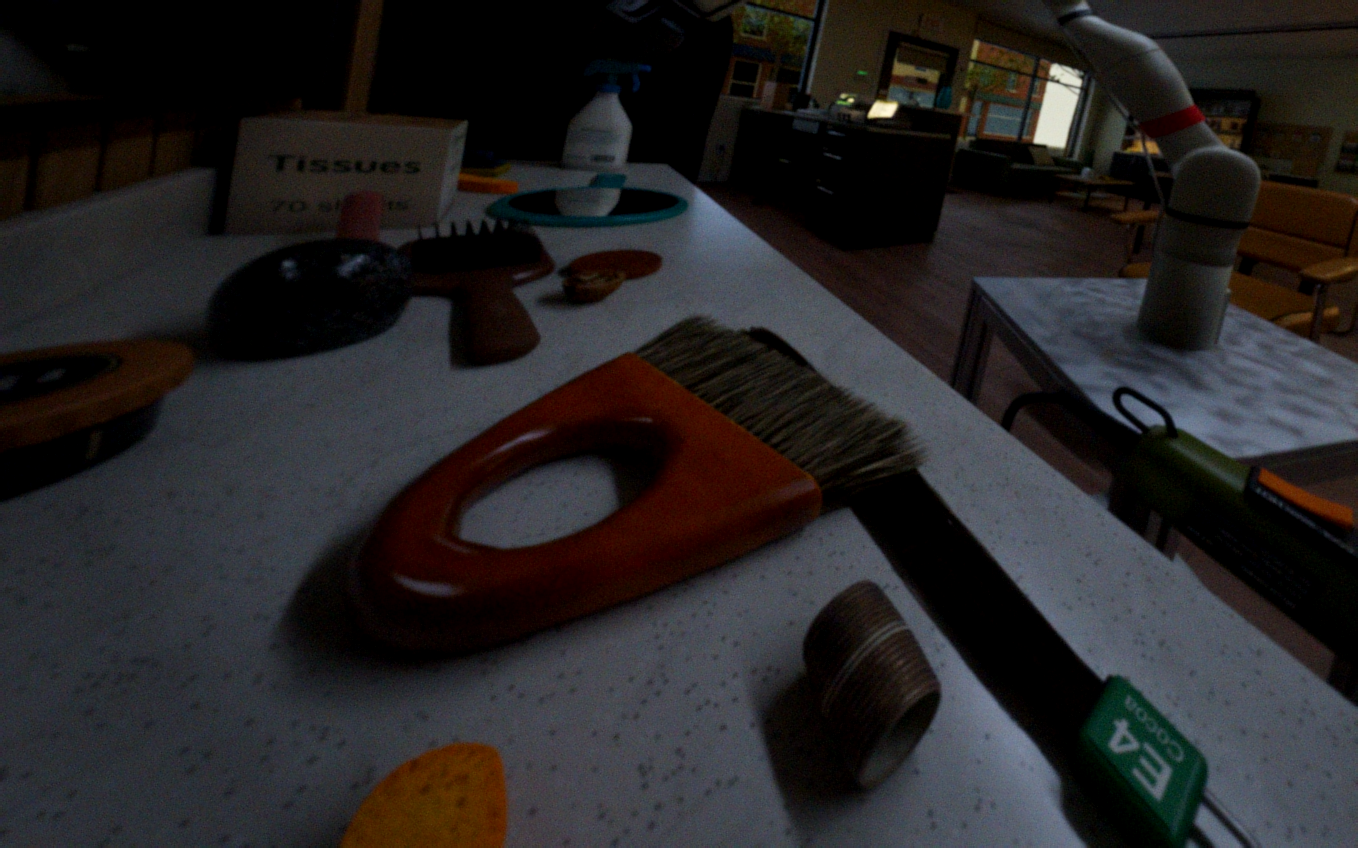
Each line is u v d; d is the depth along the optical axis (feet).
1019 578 0.548
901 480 0.654
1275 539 0.589
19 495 0.497
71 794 0.313
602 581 0.446
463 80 2.628
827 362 0.956
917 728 0.391
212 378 0.700
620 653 0.428
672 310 1.094
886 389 0.889
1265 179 11.095
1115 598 0.538
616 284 1.093
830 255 7.823
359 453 0.603
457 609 0.402
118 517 0.490
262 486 0.543
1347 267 3.833
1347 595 0.541
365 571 0.424
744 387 0.755
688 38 3.320
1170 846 0.331
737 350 0.863
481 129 2.743
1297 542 0.581
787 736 0.386
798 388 0.770
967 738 0.399
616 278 1.131
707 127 3.509
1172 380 1.592
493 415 0.697
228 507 0.514
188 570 0.450
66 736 0.338
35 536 0.462
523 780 0.344
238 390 0.683
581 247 1.419
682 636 0.447
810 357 0.967
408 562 0.427
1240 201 1.802
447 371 0.782
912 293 6.603
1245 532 0.602
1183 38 17.880
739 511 0.526
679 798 0.345
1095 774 0.369
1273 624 2.530
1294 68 18.830
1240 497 0.628
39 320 0.780
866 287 6.610
